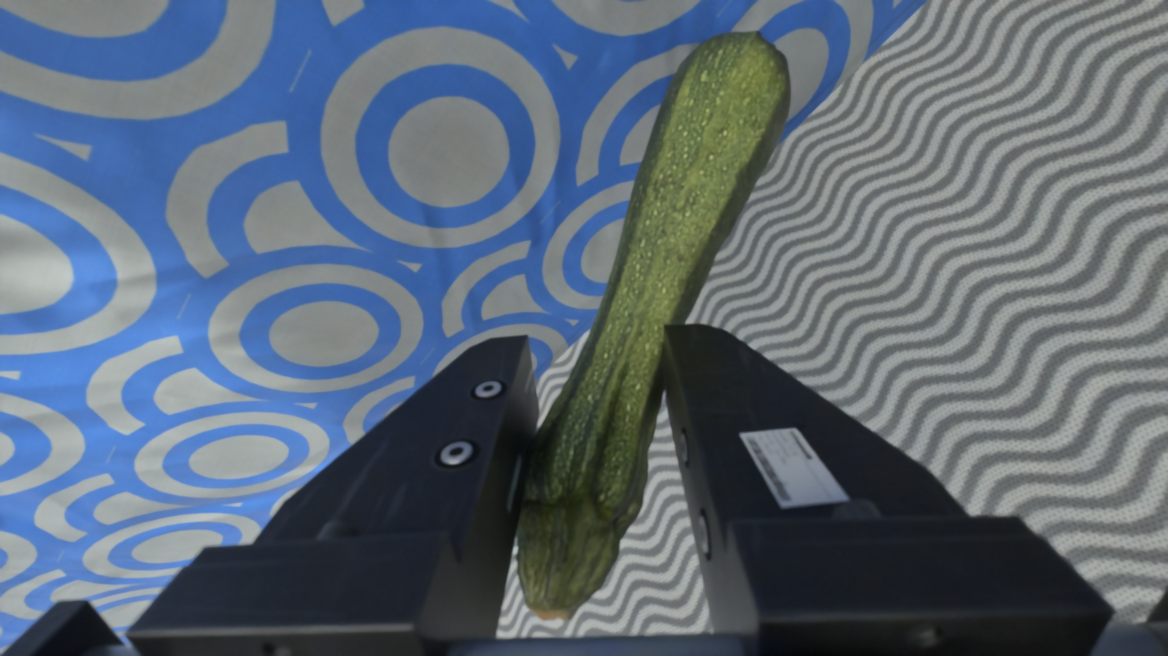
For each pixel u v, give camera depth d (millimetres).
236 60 165
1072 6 216
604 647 60
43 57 147
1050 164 209
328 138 195
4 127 155
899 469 75
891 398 228
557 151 240
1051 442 190
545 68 207
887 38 266
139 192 184
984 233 219
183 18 152
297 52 170
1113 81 201
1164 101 190
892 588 51
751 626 53
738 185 138
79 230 185
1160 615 59
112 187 179
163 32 153
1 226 175
